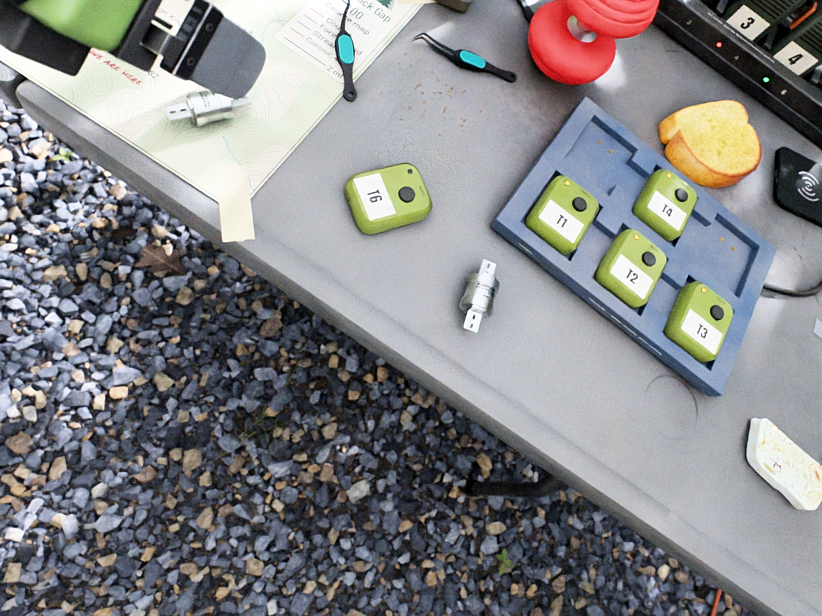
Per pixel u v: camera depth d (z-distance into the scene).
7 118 1.157
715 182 0.673
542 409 0.516
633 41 0.734
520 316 0.542
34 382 1.024
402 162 0.560
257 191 0.503
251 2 0.568
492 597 1.140
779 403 0.604
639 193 0.629
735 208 0.686
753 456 0.557
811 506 0.552
